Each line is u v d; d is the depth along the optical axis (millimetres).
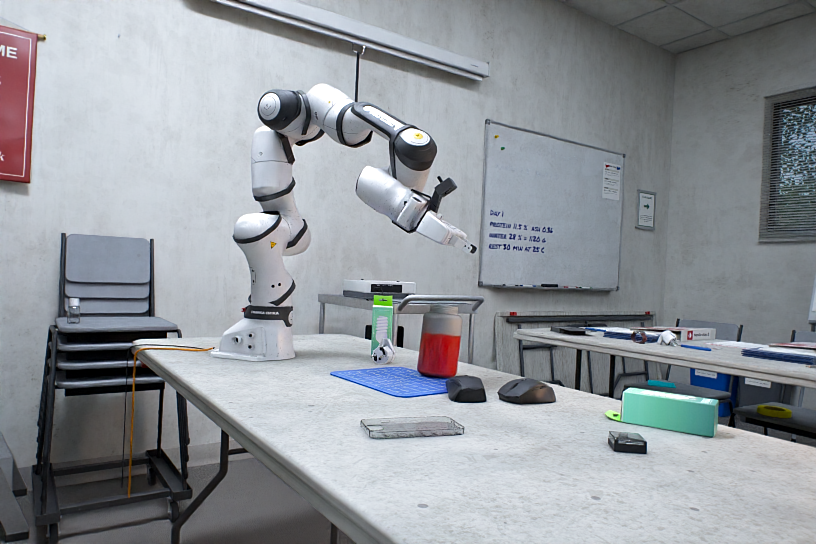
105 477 2574
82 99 2489
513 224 3955
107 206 2555
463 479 701
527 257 4041
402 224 1257
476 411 1053
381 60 3335
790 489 717
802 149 4154
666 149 4988
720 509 643
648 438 922
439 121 3586
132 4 2589
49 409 1962
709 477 748
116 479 2578
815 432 2254
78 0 2470
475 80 3742
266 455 830
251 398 1075
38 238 2413
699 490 699
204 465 2807
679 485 713
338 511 645
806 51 4187
